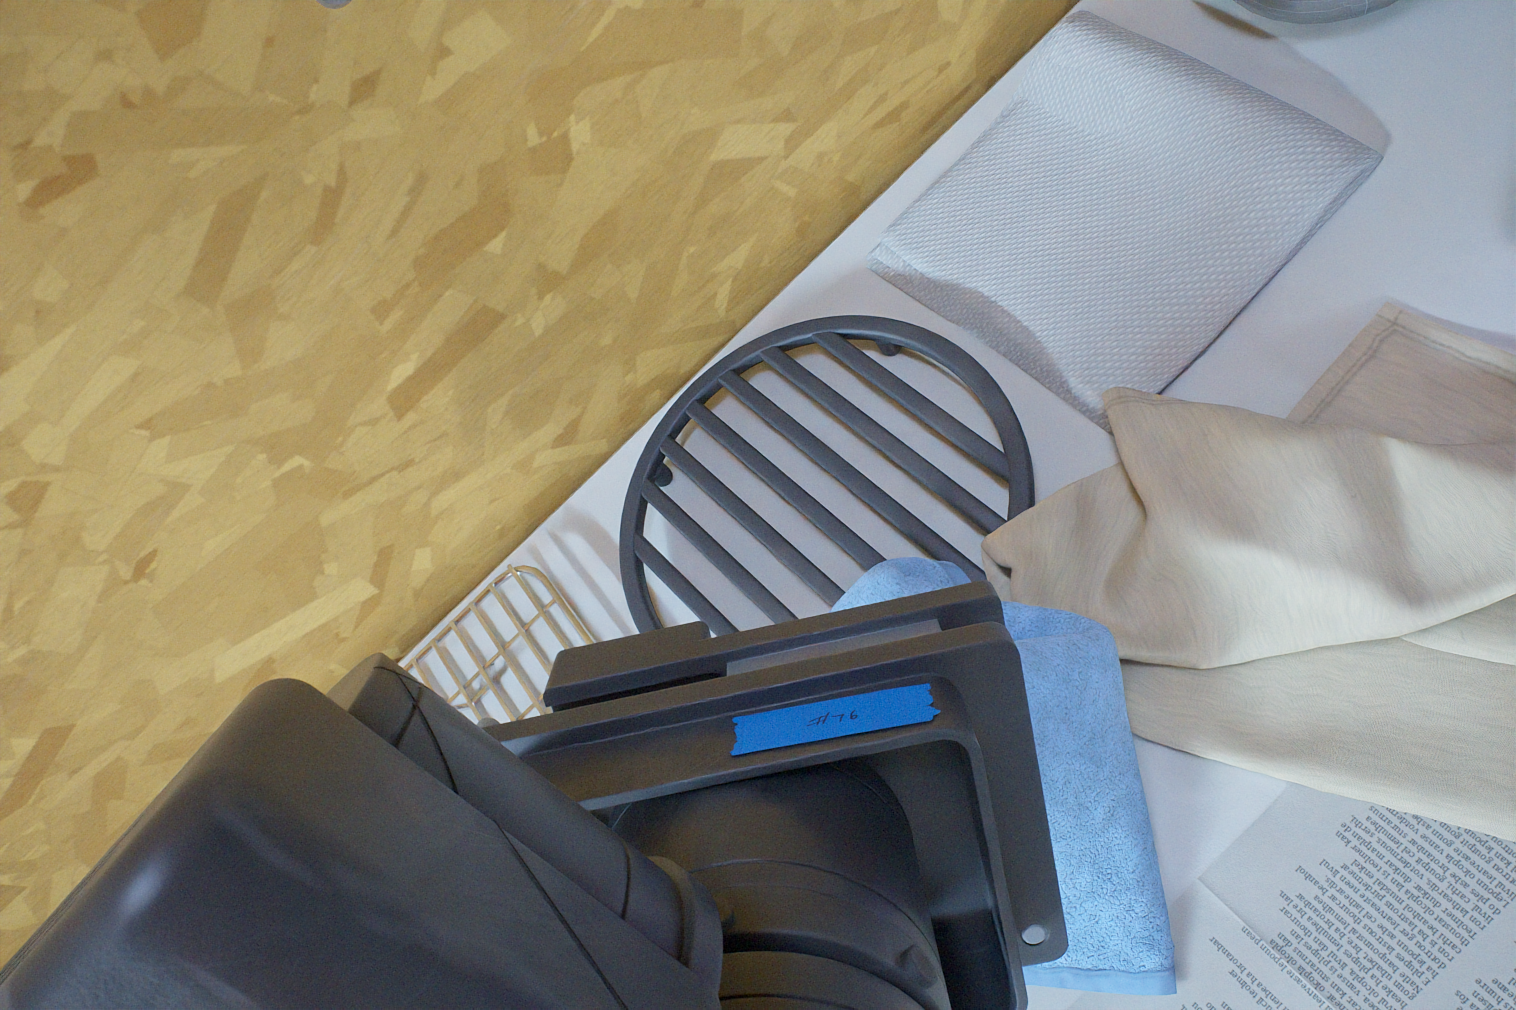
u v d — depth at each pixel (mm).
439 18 374
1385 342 416
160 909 73
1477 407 395
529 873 104
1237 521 386
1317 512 375
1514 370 392
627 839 186
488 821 107
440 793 104
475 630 540
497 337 476
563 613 505
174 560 455
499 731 205
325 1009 77
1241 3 485
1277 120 448
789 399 514
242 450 439
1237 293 440
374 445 476
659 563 490
